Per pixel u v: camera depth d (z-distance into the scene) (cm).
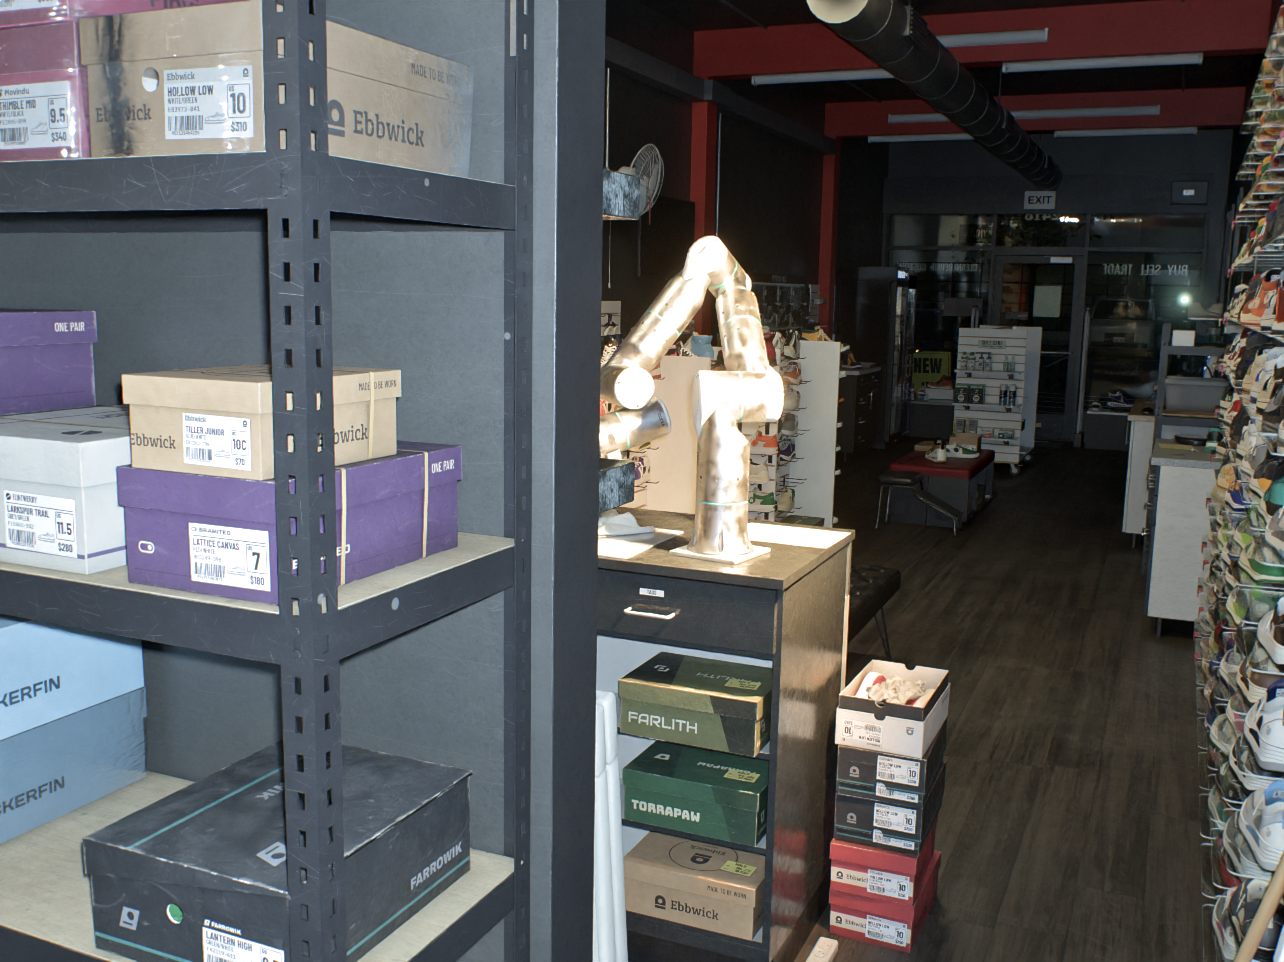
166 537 119.3
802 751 291.3
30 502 126.8
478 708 154.4
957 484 866.0
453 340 148.3
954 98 743.4
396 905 136.1
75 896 142.2
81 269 172.0
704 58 870.5
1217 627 382.6
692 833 283.2
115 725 170.3
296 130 103.5
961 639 589.3
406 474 130.9
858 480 1083.9
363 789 142.9
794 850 292.2
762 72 854.7
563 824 155.1
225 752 173.5
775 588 263.8
